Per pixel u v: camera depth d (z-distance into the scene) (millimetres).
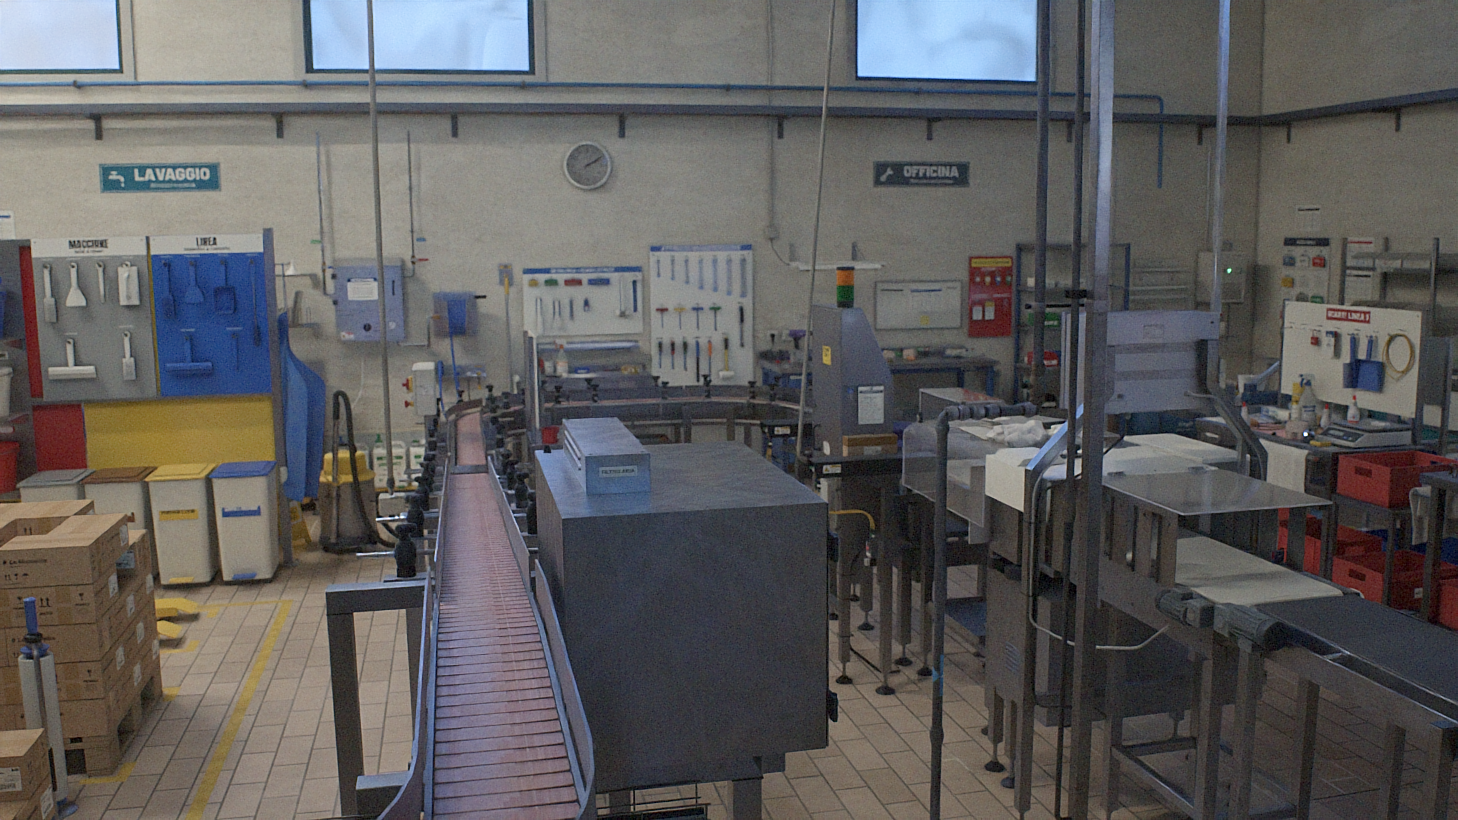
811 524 1821
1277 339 9840
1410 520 5245
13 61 7883
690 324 9052
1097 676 3718
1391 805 2970
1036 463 3456
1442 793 2246
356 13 8331
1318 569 5296
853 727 4506
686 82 8823
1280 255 9753
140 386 6552
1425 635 2677
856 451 4754
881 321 9391
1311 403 6887
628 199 8846
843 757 4245
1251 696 2824
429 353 8681
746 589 1813
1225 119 6536
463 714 1517
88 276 6416
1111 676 3537
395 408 8680
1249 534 3449
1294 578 3151
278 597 6221
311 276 8133
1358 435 5156
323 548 7122
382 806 1849
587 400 6916
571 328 8870
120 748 4281
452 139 8515
